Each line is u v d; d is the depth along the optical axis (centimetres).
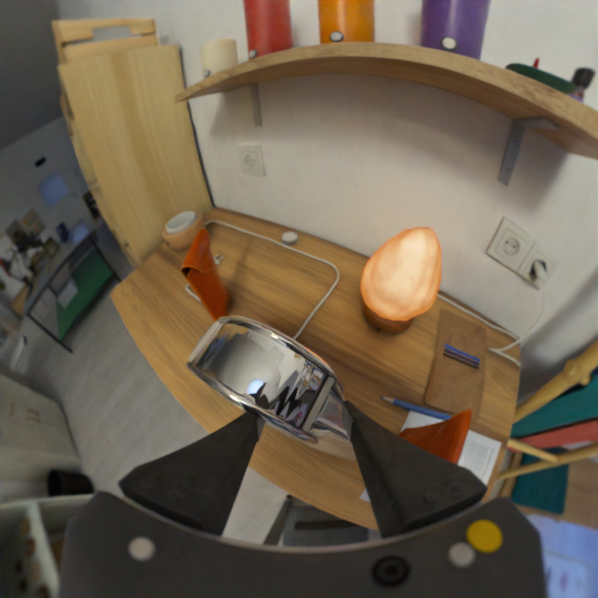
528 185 15.2
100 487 53.2
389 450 6.5
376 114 24.9
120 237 70.2
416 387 29.3
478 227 27.8
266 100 31.8
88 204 258.8
